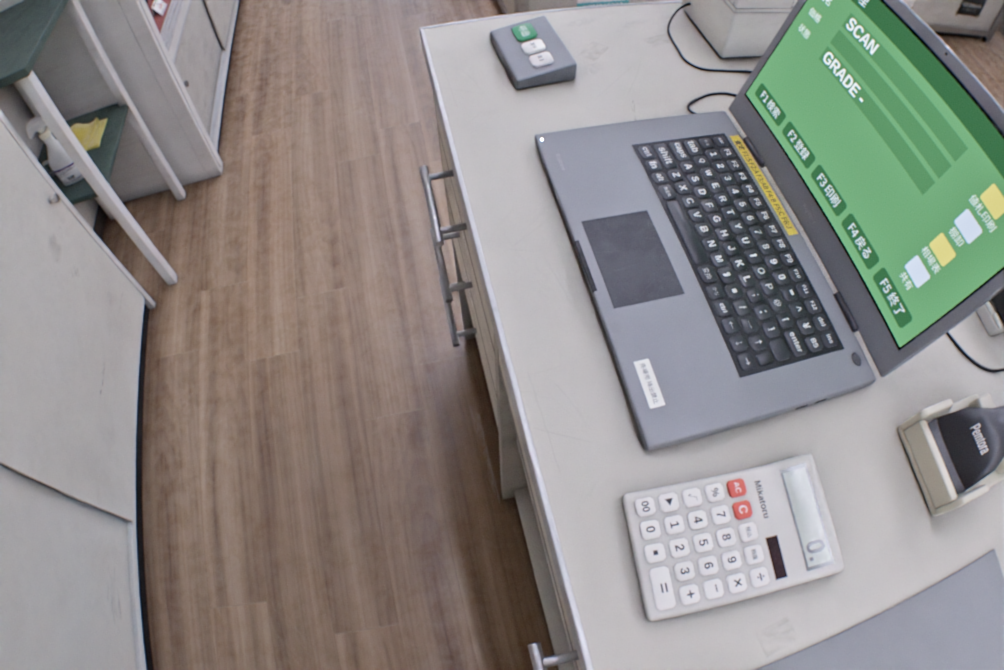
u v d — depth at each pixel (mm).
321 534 1333
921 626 401
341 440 1448
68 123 1449
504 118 690
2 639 701
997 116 360
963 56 2355
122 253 1748
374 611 1247
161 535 1317
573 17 800
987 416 434
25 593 809
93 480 1132
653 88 720
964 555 430
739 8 676
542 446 497
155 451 1425
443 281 879
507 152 661
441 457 1428
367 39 2258
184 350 1573
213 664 1170
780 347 519
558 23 792
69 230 1213
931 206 434
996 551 428
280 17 2381
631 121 665
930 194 434
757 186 617
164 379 1528
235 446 1437
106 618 1038
